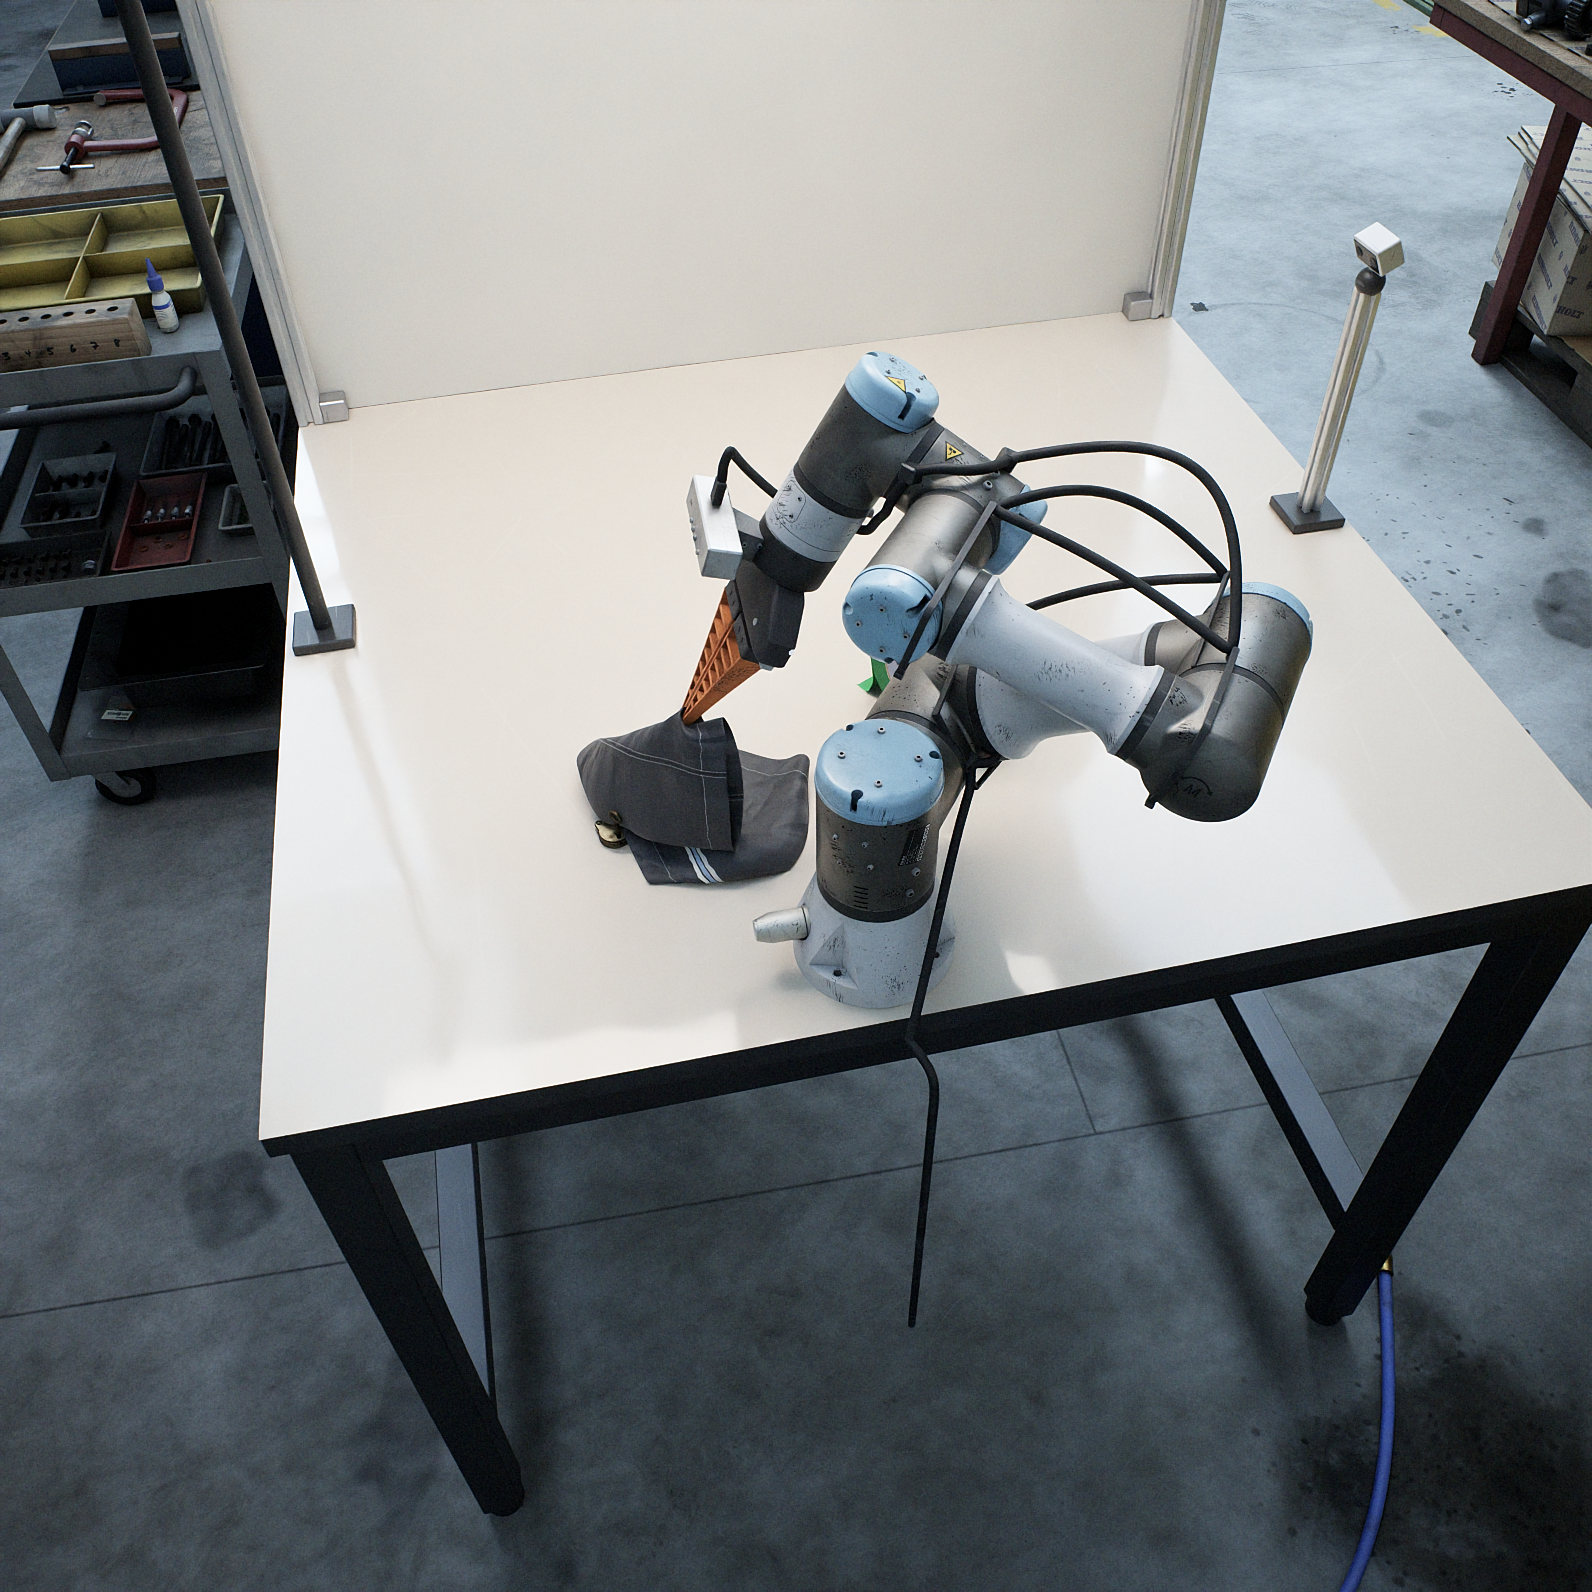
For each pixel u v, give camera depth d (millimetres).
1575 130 3078
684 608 1437
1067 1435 1709
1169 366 1760
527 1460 1702
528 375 1751
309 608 1389
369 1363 1790
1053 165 1702
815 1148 1995
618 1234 1909
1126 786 1247
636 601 1447
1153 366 1761
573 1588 1601
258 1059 2119
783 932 1079
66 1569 1621
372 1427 1733
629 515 1555
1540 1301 1810
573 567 1491
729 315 1752
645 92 1545
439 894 1176
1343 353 1393
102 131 2512
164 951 2269
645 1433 1723
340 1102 1036
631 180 1609
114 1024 2169
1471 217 4092
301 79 1462
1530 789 1233
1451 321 3648
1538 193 3178
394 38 1453
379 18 1437
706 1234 1907
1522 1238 1872
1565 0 2592
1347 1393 1735
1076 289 1826
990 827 1216
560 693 1350
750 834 1194
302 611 1429
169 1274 1879
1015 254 1774
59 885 2373
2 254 2230
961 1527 1638
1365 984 2172
